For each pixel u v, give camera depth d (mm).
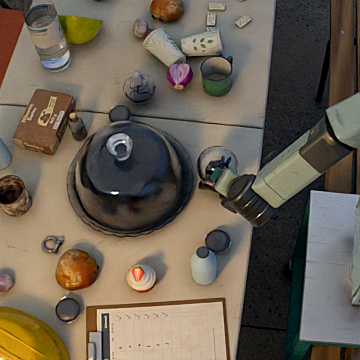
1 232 1596
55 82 1799
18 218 1611
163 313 1467
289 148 1083
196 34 1773
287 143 2508
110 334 1452
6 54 2219
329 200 1693
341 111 995
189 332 1442
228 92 1742
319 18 2793
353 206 1680
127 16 1895
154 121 1715
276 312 2202
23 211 1599
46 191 1641
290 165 1055
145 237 1564
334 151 1009
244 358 2135
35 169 1673
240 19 1849
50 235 1583
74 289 1498
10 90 1799
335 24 2203
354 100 989
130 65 1807
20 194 1637
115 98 1758
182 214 1585
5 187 1611
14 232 1593
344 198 1692
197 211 1586
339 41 2166
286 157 1062
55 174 1662
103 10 1913
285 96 2610
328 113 1008
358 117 973
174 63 1760
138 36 1824
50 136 1660
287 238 2326
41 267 1545
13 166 1682
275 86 2635
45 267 1545
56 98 1714
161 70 1791
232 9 1880
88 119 1733
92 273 1493
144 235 1567
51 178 1657
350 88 2073
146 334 1447
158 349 1429
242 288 1489
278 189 1089
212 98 1736
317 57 2692
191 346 1427
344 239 1639
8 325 1347
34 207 1622
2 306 1505
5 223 1607
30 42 1877
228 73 1734
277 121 2557
